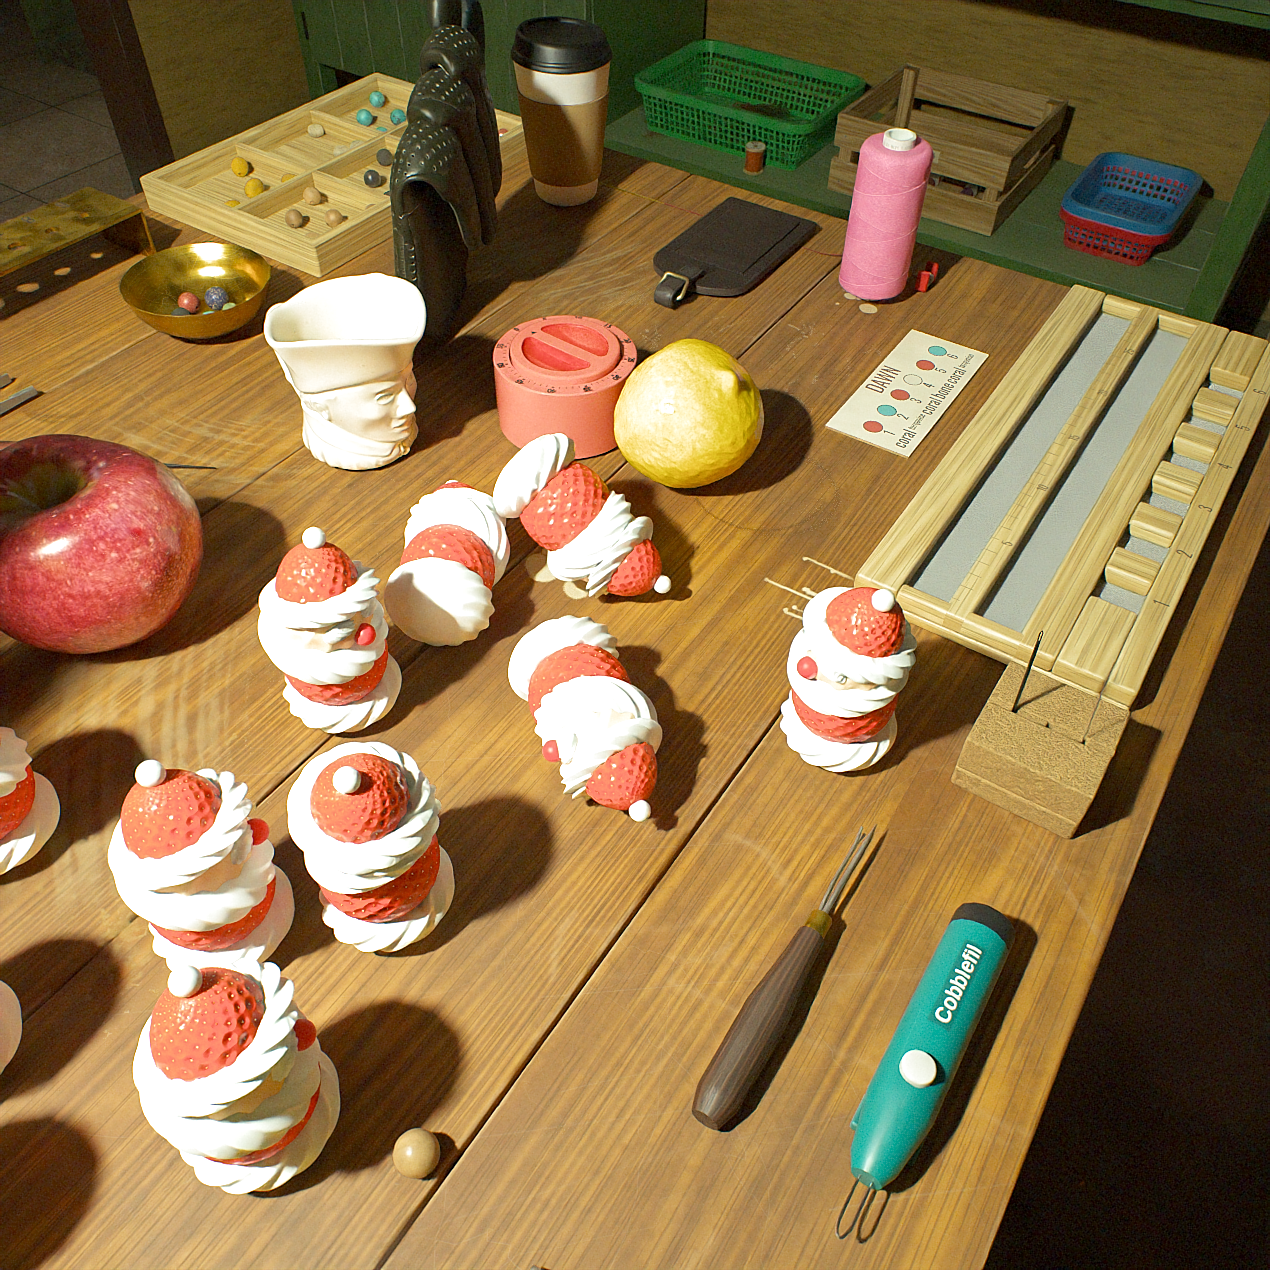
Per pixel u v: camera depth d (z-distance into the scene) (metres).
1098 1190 1.094
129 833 0.331
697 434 0.514
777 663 0.488
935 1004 0.358
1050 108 1.877
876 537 0.547
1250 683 1.558
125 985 0.379
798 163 1.966
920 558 0.515
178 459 0.576
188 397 0.613
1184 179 1.827
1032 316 0.693
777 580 0.524
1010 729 0.427
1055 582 0.504
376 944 0.375
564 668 0.425
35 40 2.933
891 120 2.021
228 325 0.631
